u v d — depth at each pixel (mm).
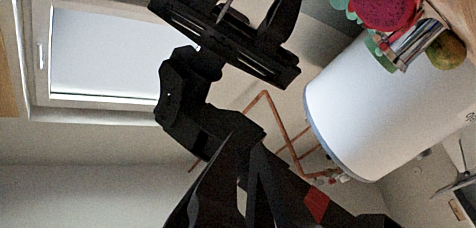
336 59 1030
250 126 298
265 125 1759
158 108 278
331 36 1144
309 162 2668
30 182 1227
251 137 283
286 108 1638
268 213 141
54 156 1283
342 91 920
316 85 1071
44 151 1209
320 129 997
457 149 1430
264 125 1754
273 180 132
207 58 243
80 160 1412
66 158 1342
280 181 133
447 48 359
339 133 938
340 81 936
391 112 788
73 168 1430
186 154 1779
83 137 1227
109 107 1199
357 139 897
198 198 90
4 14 577
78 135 1198
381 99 801
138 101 1258
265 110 1576
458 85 632
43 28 717
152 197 1621
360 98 858
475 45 287
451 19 282
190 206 93
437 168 2521
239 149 262
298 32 1063
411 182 2776
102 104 1163
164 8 213
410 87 723
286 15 199
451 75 631
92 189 1431
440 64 384
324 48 1211
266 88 1369
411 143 812
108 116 1228
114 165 1600
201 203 87
